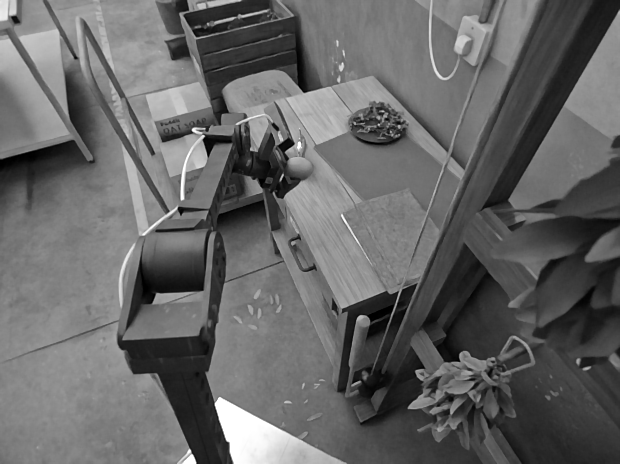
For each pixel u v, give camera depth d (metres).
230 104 1.819
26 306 1.762
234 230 2.004
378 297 0.890
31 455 1.400
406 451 1.386
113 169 2.297
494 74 0.914
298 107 1.301
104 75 2.918
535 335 0.298
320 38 1.772
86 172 2.286
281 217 2.051
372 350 1.416
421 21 1.092
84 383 1.550
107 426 1.454
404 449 1.390
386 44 1.291
